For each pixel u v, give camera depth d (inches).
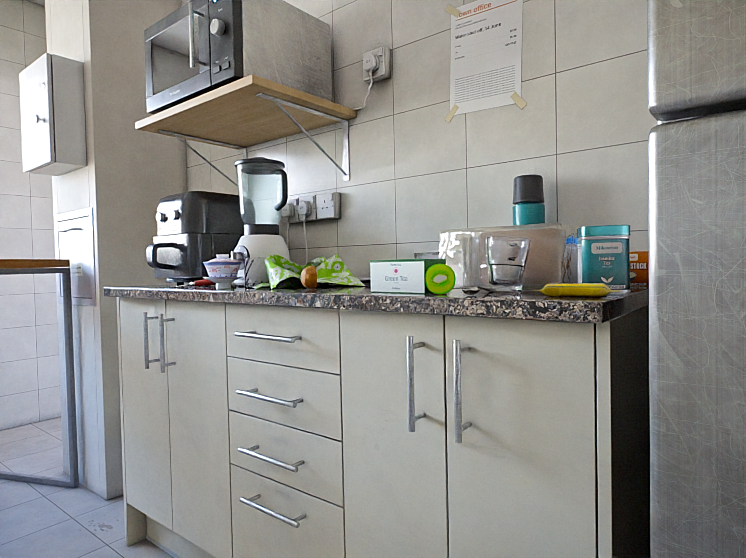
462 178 54.73
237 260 55.12
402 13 58.97
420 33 57.49
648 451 35.77
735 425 18.50
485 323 31.95
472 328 32.54
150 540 66.70
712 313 18.83
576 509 28.73
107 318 78.83
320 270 54.82
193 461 54.59
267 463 46.47
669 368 19.79
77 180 81.56
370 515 38.67
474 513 32.93
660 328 19.94
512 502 31.21
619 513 28.90
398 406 36.58
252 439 47.79
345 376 39.83
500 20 51.30
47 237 122.40
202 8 56.11
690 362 19.33
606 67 45.15
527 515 30.61
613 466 27.80
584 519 28.47
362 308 36.38
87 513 74.76
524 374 30.42
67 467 88.67
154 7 84.84
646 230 43.57
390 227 61.19
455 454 33.68
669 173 19.55
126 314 63.43
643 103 43.37
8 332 116.14
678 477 19.72
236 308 48.67
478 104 53.17
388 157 61.01
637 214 43.97
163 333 54.95
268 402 46.06
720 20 18.36
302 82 60.49
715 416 18.88
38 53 120.89
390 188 60.98
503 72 51.29
